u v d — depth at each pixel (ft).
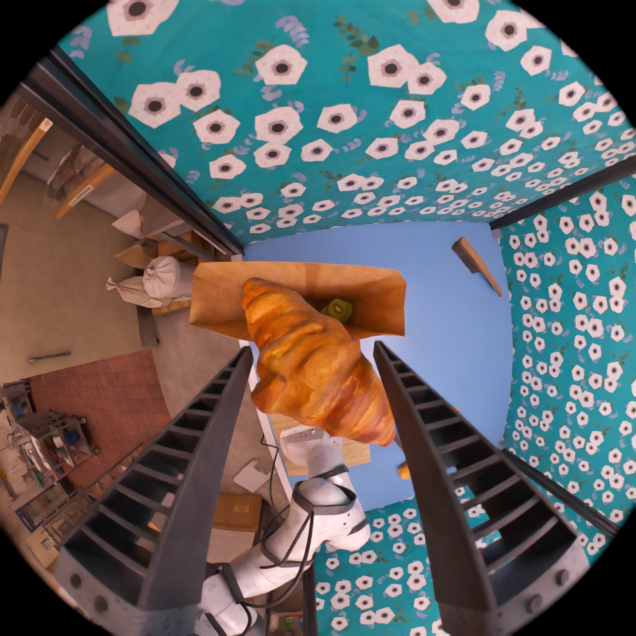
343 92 0.477
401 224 2.073
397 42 0.209
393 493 2.172
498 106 0.341
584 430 0.678
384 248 2.076
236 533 3.517
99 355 2.681
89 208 2.315
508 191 1.148
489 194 1.283
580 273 0.878
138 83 0.195
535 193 1.031
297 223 1.794
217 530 3.533
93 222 2.519
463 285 2.110
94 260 2.689
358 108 0.568
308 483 1.031
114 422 4.861
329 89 0.461
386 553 1.322
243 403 4.944
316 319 0.380
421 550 1.189
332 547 1.605
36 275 1.253
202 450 0.166
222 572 0.525
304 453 1.744
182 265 3.461
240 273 0.962
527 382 1.832
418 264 2.089
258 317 0.400
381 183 1.248
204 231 1.260
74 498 1.393
